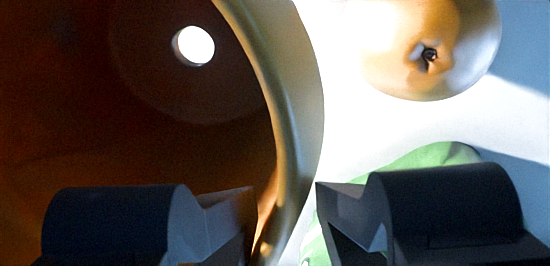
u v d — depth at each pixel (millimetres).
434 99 316
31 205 201
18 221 197
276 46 118
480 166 88
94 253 83
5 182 200
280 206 127
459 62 289
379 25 290
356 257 129
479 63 295
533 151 423
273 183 164
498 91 389
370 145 433
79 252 83
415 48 286
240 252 134
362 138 429
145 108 261
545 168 434
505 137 416
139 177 230
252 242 149
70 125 232
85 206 86
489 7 289
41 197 206
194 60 394
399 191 84
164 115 262
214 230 111
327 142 434
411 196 84
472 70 296
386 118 414
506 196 83
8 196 198
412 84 300
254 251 146
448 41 282
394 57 291
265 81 115
